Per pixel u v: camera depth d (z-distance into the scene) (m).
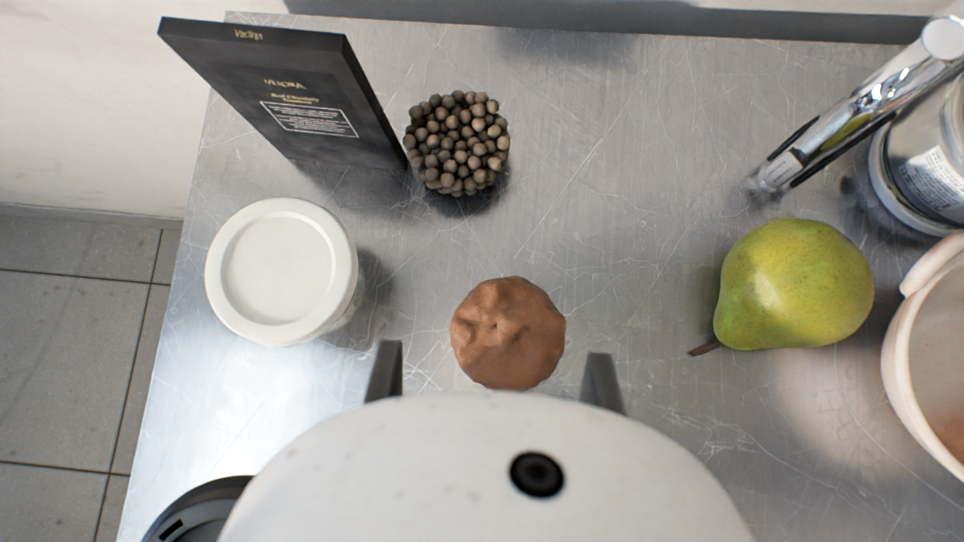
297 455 0.074
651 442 0.076
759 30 0.404
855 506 0.312
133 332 1.241
